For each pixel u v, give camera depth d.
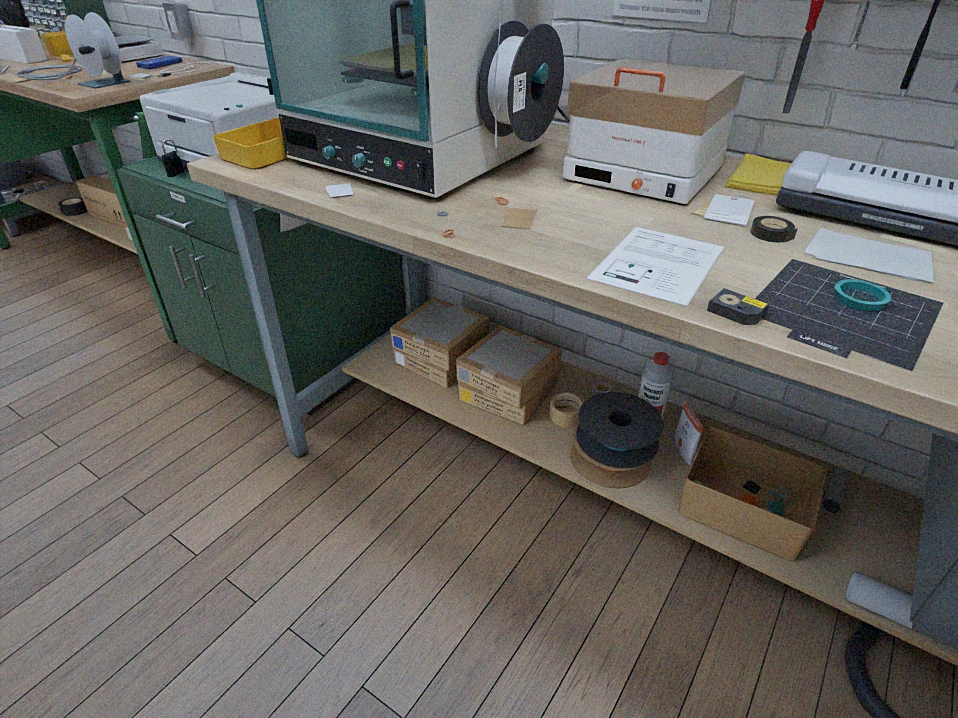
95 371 2.185
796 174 1.035
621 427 1.434
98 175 2.722
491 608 1.441
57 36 2.202
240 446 1.878
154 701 1.273
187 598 1.464
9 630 1.400
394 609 1.440
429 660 1.342
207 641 1.378
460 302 2.067
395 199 1.132
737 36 1.230
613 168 1.135
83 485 1.752
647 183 1.114
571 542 1.591
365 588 1.484
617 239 0.993
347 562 1.543
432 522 1.644
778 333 0.773
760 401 1.603
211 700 1.275
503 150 1.235
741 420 1.664
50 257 2.903
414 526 1.633
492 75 1.083
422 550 1.572
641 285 0.870
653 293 0.852
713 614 1.428
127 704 1.269
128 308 2.530
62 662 1.340
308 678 1.311
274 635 1.389
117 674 1.318
